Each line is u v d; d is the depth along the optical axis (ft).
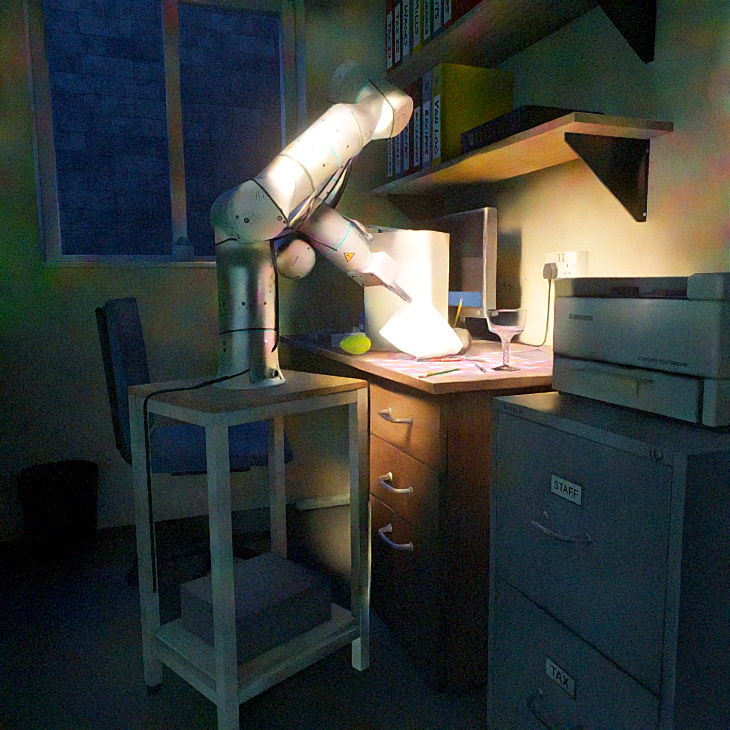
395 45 7.824
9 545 7.699
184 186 8.547
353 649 5.048
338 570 6.946
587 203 6.195
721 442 2.929
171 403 4.197
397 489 4.936
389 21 7.947
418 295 5.540
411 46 7.472
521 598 3.963
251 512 8.743
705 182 4.950
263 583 4.869
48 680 5.050
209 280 8.325
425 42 7.090
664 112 5.278
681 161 5.147
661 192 5.352
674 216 5.241
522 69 7.044
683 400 3.113
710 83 4.861
